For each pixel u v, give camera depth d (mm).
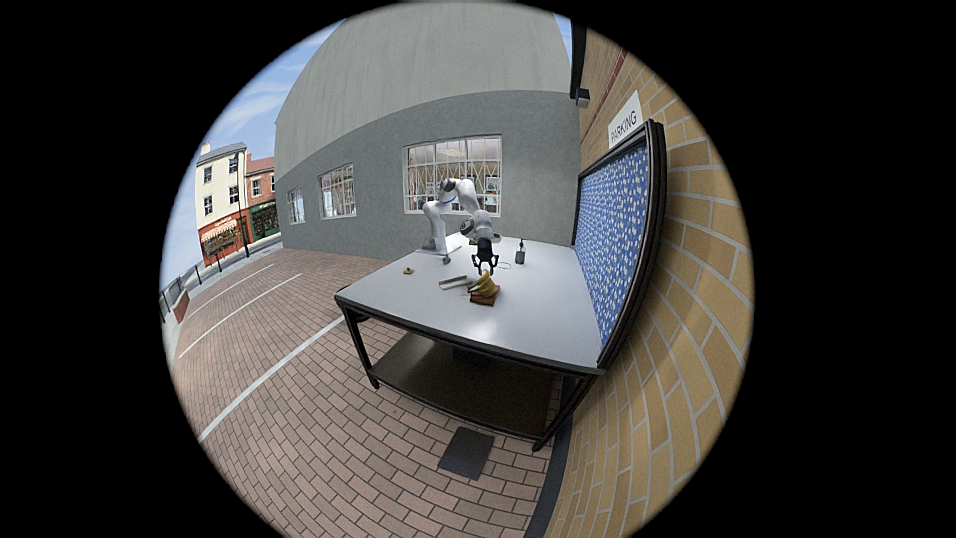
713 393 95
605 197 788
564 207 2301
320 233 4771
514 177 2403
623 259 559
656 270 419
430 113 2332
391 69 1984
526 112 1858
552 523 358
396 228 3598
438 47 1533
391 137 2765
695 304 217
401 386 1183
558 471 660
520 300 943
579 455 562
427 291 1026
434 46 1529
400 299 956
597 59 379
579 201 1596
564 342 672
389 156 2963
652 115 234
